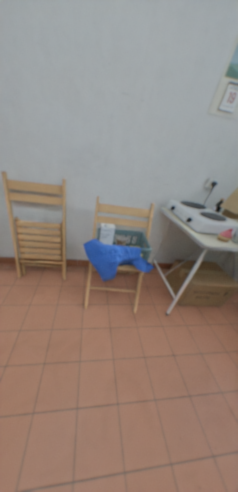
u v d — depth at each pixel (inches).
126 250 34.82
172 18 27.87
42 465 23.21
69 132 36.47
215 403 31.85
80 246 57.22
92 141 37.95
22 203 45.59
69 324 41.87
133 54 30.04
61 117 34.70
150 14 27.39
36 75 30.53
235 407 31.72
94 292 52.23
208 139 40.00
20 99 32.36
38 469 22.89
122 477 23.22
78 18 26.95
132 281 59.08
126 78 31.93
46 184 41.60
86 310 46.11
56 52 29.01
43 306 45.40
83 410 28.59
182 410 30.31
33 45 28.27
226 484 23.87
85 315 44.70
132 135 37.96
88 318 44.04
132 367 35.33
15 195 42.11
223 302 52.51
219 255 62.57
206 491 23.14
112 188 45.36
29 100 32.57
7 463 22.98
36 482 22.00
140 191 46.68
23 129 35.36
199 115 36.79
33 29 27.21
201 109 36.14
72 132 36.52
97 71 30.96
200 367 37.13
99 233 42.58
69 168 41.11
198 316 49.44
